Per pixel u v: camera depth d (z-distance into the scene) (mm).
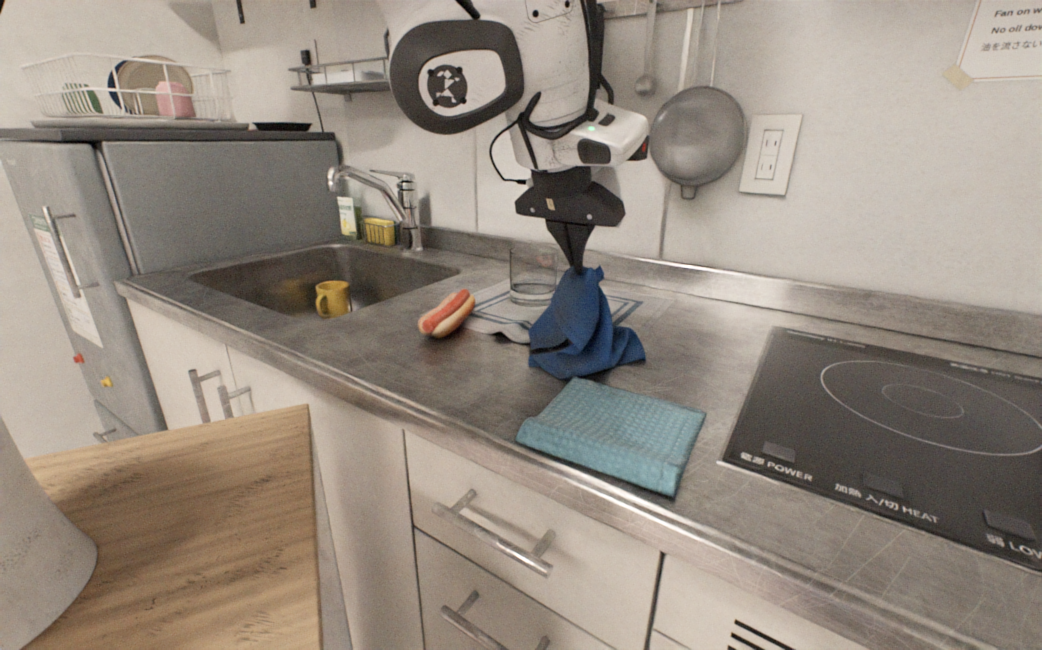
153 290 859
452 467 498
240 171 1081
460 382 551
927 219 661
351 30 1151
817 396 521
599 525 404
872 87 651
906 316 695
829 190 714
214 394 826
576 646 473
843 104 674
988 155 608
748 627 350
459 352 627
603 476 401
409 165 1181
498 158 1027
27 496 320
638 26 792
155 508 419
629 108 841
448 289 883
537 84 394
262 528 399
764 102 726
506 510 469
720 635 368
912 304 687
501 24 359
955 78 602
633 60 812
